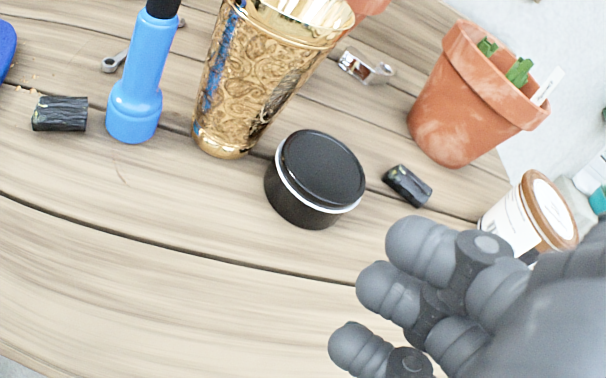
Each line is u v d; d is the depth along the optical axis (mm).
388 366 95
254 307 266
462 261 77
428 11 565
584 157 890
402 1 553
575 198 897
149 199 276
